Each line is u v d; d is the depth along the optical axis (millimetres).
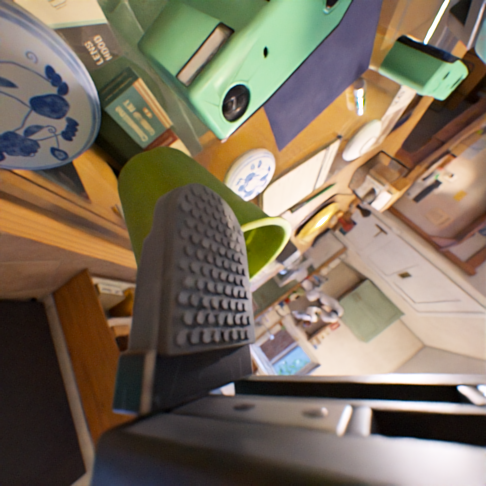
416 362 2889
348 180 526
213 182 143
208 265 61
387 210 2046
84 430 1187
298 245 771
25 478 904
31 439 996
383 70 252
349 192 622
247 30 85
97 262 1577
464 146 1547
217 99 99
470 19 97
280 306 3277
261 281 882
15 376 1095
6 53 77
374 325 3039
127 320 1593
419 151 1550
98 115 111
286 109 215
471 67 1785
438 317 2373
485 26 91
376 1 181
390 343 3178
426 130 2223
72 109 100
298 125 246
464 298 1863
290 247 478
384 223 2112
